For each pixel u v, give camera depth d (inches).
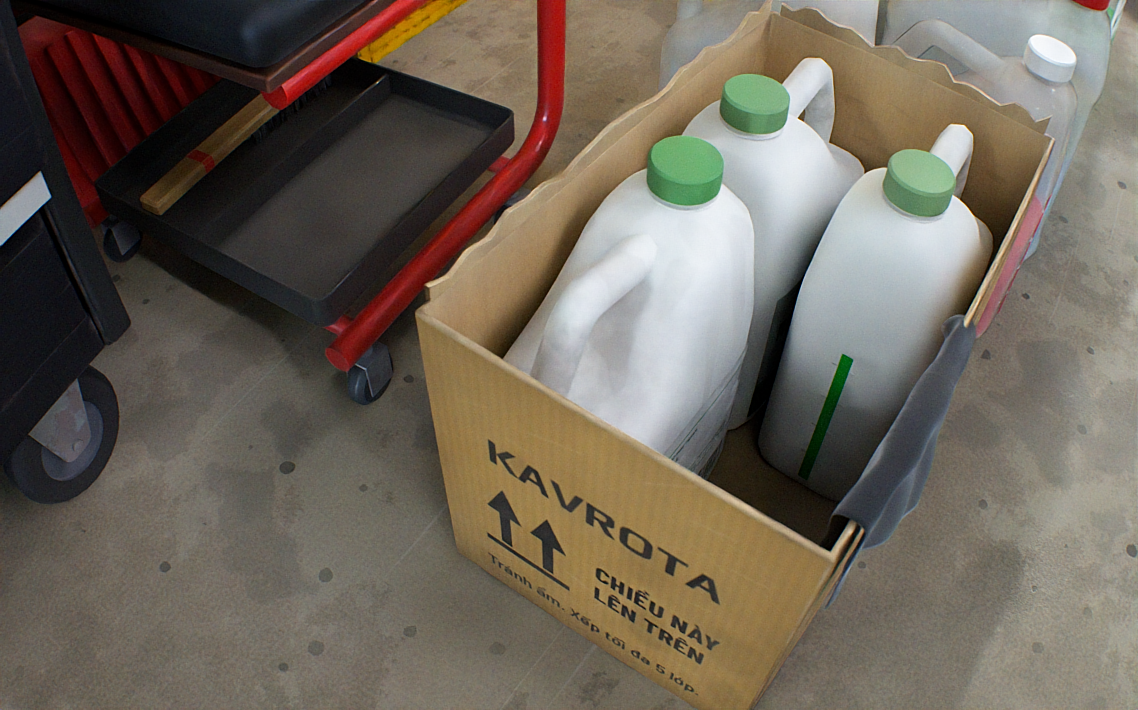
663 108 24.89
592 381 21.93
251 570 27.13
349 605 26.58
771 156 23.22
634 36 46.18
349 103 34.49
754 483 29.46
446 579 27.28
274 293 28.76
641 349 21.61
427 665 25.49
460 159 33.94
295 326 33.42
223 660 25.14
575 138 40.57
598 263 20.55
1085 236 37.83
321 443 30.23
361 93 34.91
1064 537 28.18
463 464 23.25
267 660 25.27
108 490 28.62
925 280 21.74
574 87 43.08
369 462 29.83
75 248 21.89
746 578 18.40
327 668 25.25
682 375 21.88
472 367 19.69
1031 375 32.64
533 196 21.43
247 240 31.14
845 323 23.85
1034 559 27.69
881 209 21.88
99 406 27.70
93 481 28.46
